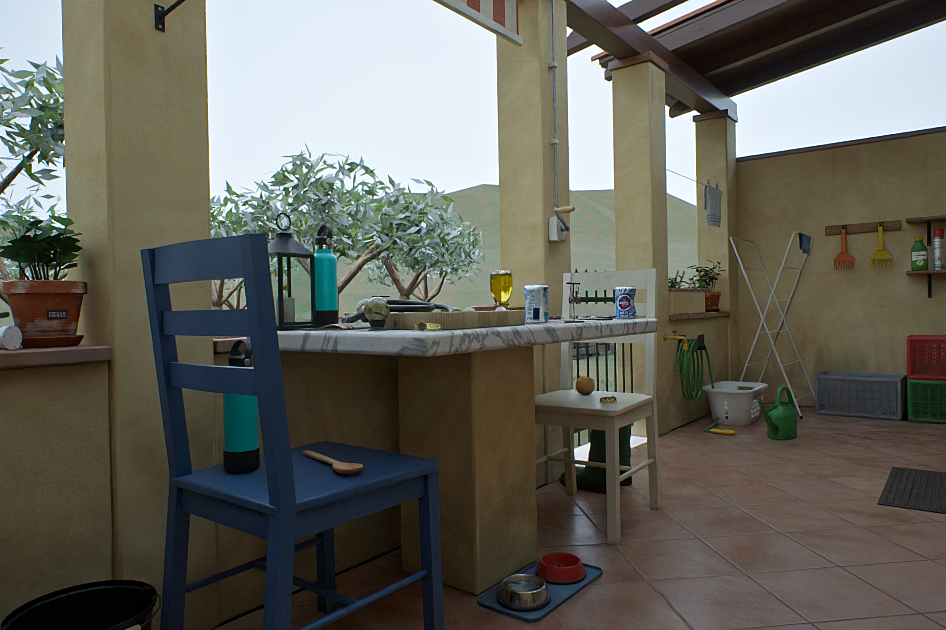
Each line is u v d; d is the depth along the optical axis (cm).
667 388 405.7
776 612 168.8
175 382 136.8
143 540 151.6
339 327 171.5
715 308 500.0
